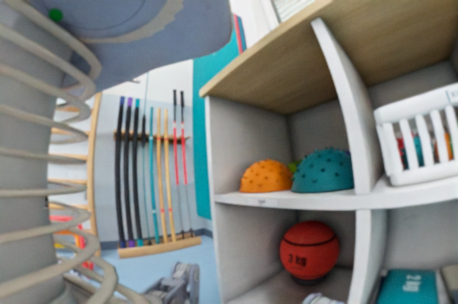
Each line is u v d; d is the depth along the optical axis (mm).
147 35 188
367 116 270
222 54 1047
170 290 250
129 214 900
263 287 452
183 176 1308
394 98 387
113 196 968
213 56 1142
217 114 508
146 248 863
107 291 105
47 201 134
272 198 294
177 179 1174
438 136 111
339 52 230
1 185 69
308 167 296
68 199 776
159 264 758
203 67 1255
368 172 176
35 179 116
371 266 174
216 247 424
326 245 409
